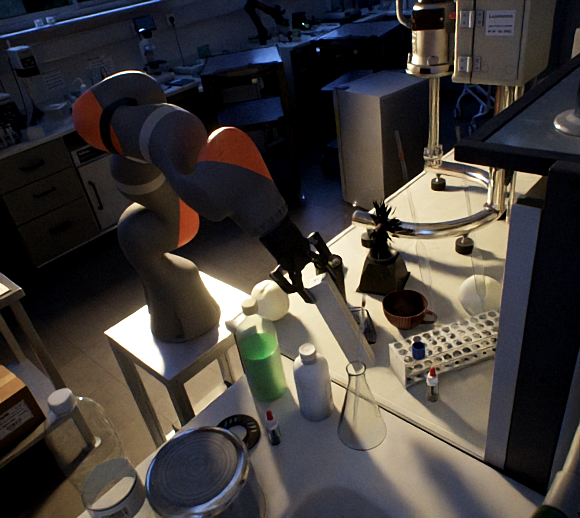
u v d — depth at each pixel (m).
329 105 5.280
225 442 0.890
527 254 0.677
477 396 1.075
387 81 3.375
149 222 1.427
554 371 0.741
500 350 0.790
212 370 2.547
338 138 3.605
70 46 3.862
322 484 0.961
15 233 3.336
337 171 4.376
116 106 1.069
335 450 1.014
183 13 4.486
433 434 1.012
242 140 0.928
